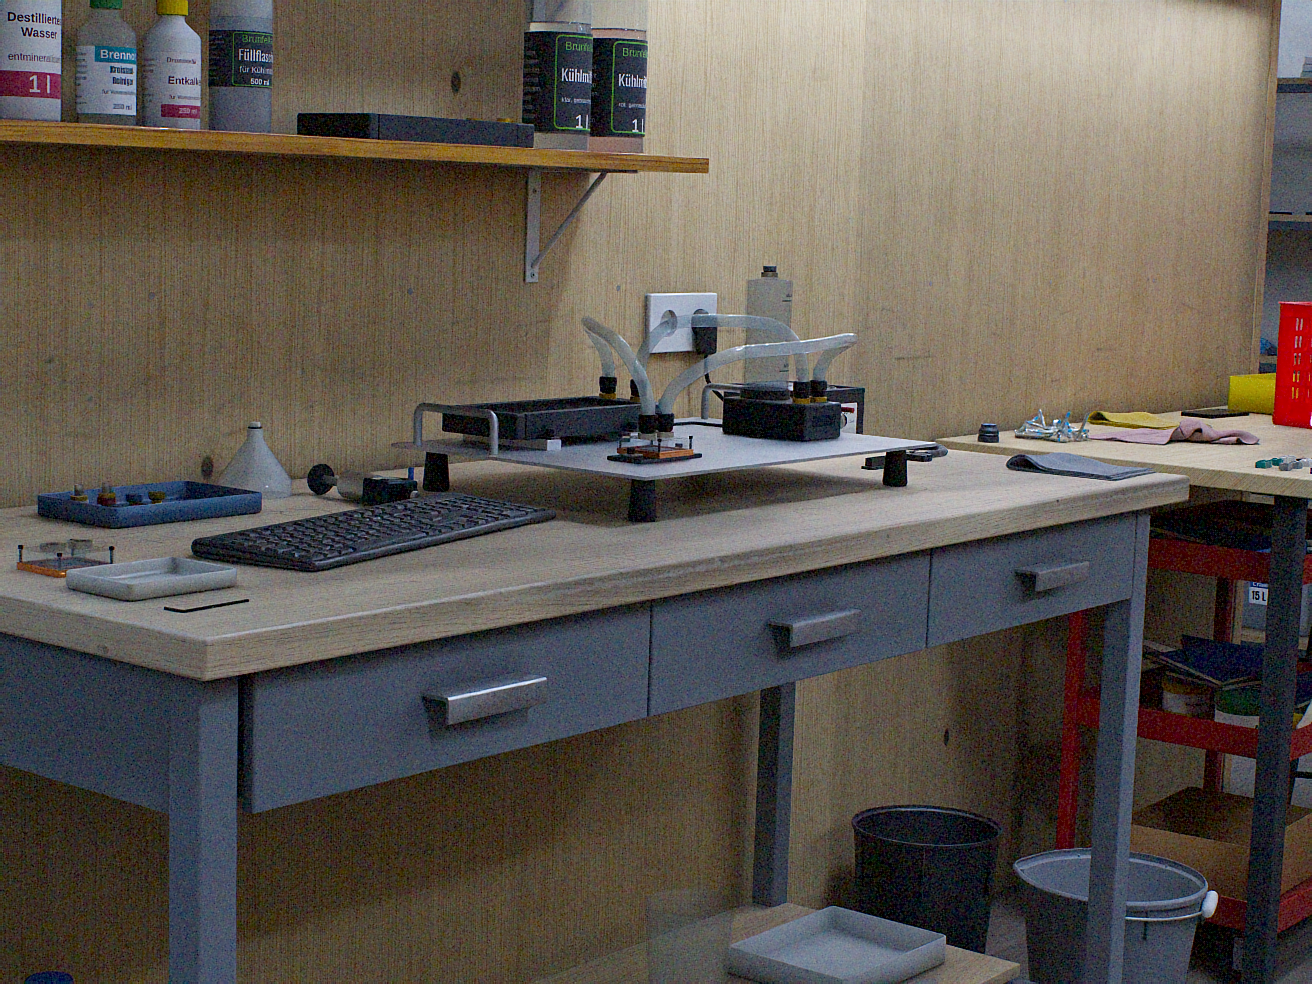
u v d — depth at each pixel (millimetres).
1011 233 3985
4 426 2404
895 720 3855
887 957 3259
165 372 2564
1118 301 4321
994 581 2755
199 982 1836
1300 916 3755
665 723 3356
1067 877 3538
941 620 2668
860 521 2517
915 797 3932
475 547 2242
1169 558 3728
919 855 3530
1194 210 4532
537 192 3011
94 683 1903
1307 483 3431
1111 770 3099
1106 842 3112
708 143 3291
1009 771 4182
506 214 2975
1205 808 4116
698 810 3443
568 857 3213
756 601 2373
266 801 1865
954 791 4034
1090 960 3142
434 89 2848
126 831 2590
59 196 2428
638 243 3191
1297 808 4014
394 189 2812
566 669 2145
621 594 2142
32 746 1965
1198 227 4554
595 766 3239
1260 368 6129
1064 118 4088
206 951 1838
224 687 1824
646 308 3216
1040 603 2850
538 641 2110
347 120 2564
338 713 1919
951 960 3264
